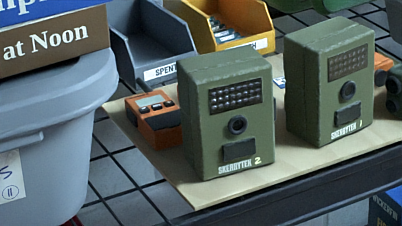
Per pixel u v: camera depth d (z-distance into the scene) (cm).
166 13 147.0
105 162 180.0
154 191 188.2
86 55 104.9
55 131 102.2
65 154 105.0
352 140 122.7
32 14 100.4
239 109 113.2
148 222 190.6
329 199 120.0
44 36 101.7
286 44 119.2
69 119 99.9
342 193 120.6
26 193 105.2
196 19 147.6
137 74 139.4
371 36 118.9
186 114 116.3
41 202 106.9
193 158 117.6
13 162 101.9
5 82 103.1
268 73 112.4
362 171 120.7
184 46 145.6
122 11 155.5
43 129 98.8
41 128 98.7
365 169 120.8
